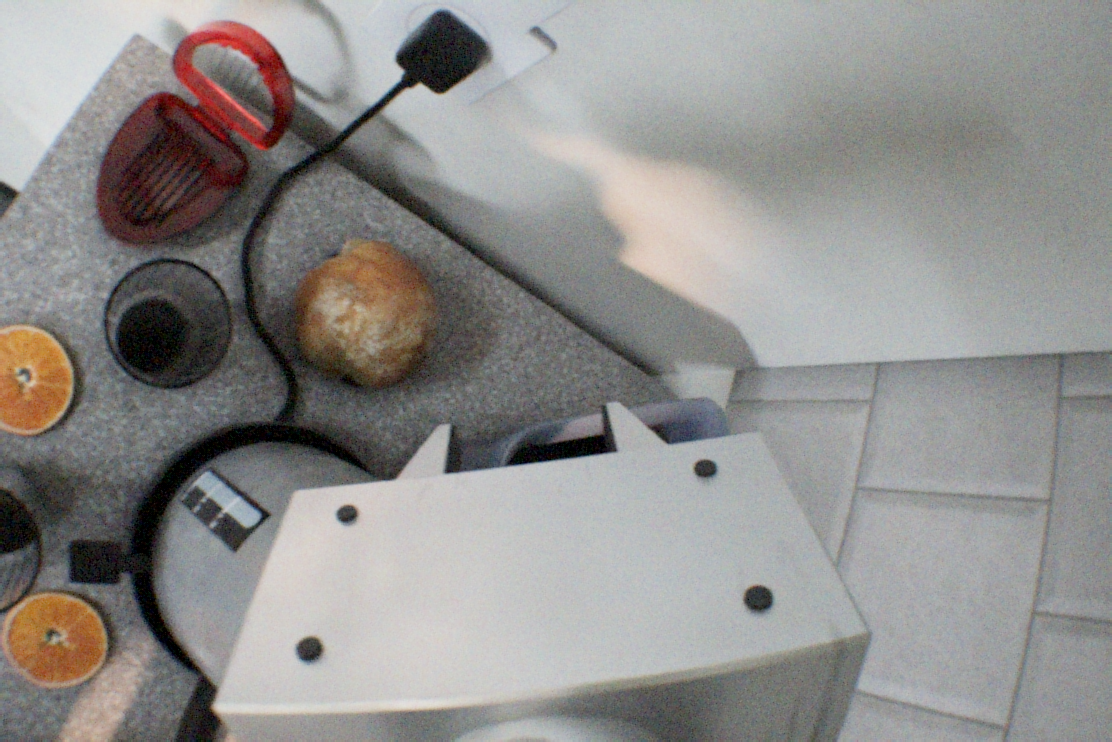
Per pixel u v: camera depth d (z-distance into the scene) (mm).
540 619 132
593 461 179
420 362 450
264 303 426
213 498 312
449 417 509
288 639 133
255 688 122
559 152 415
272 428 406
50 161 340
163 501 367
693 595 132
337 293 407
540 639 127
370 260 423
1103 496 330
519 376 551
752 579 133
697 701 119
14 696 308
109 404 362
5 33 471
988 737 318
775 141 334
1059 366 388
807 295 463
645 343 653
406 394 488
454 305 516
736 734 126
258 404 421
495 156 444
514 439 372
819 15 250
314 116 468
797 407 554
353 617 138
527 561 148
